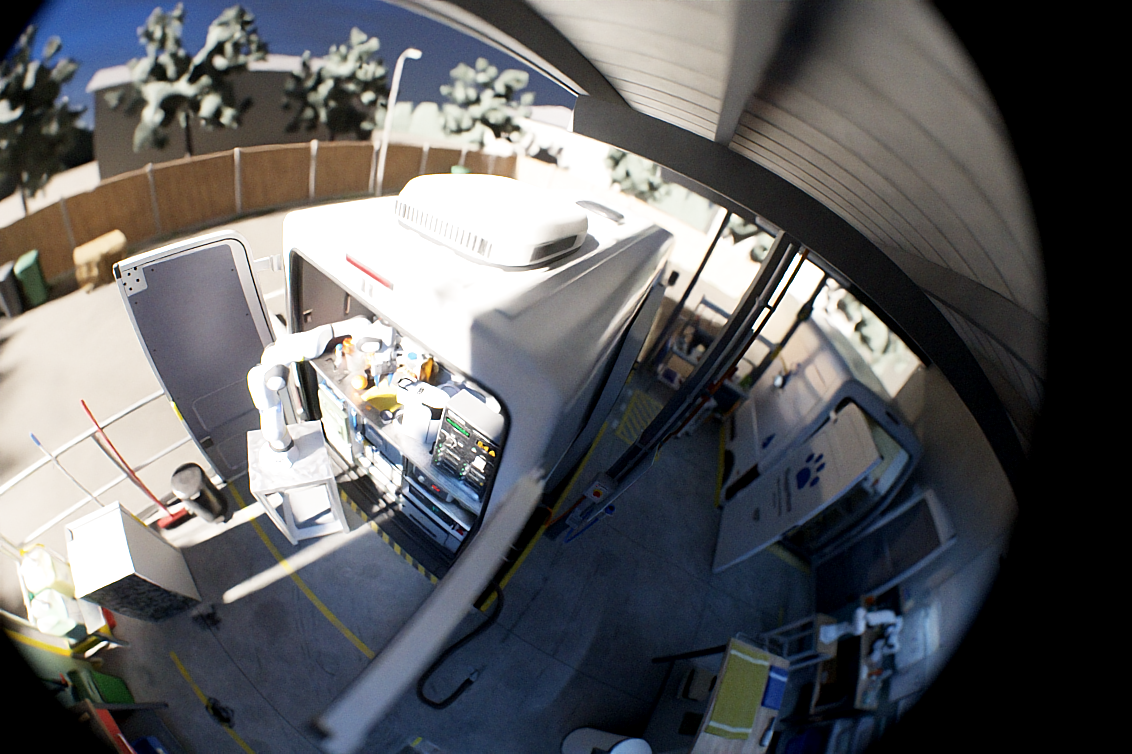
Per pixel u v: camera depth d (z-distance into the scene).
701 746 0.549
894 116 0.175
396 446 1.758
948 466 0.935
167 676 0.647
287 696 0.968
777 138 0.716
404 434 1.830
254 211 7.321
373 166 9.831
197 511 1.547
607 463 3.176
